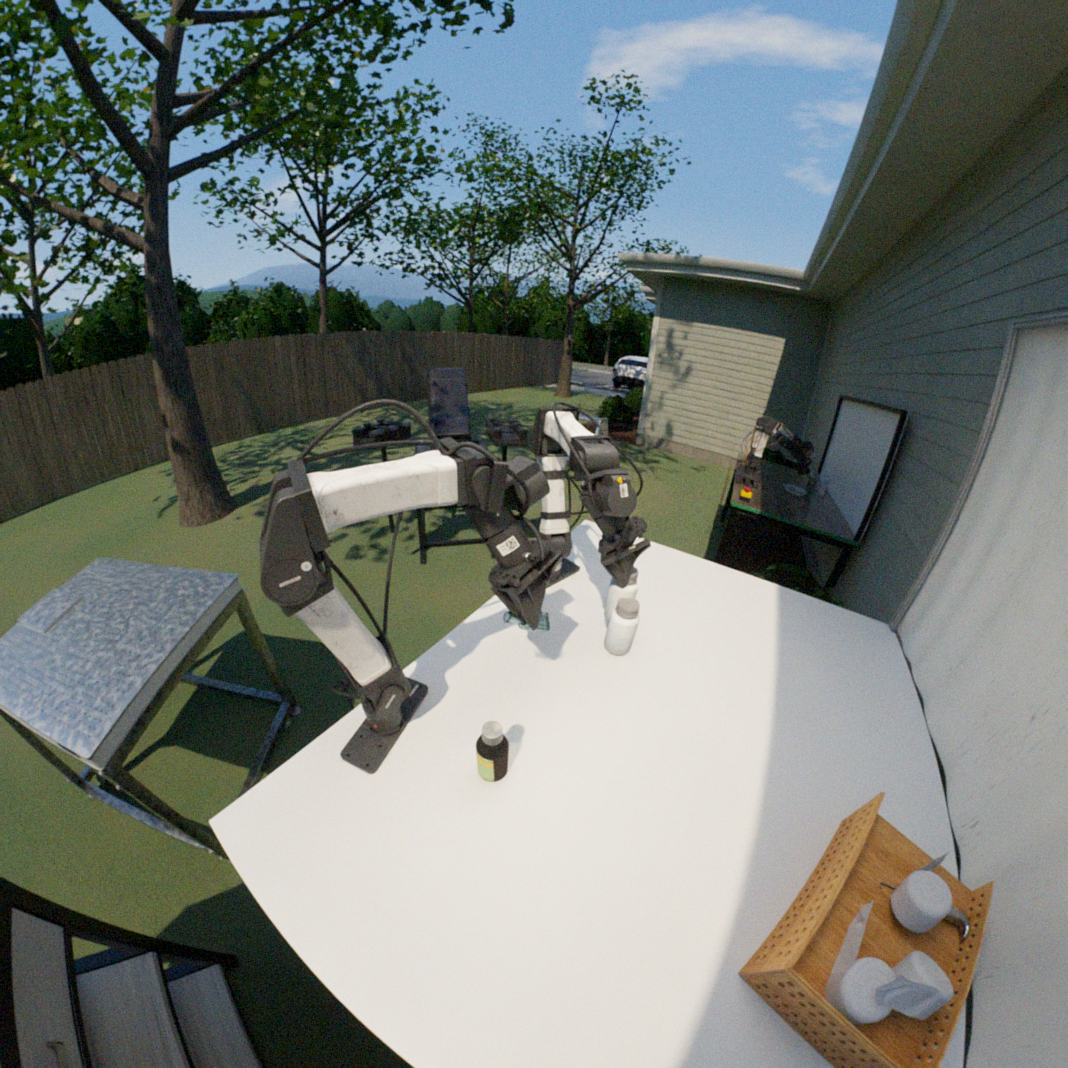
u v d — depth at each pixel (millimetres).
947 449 1006
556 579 978
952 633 544
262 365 5329
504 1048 173
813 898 262
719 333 4780
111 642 669
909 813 359
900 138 670
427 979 237
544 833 426
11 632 533
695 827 425
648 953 272
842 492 2183
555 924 312
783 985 176
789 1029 147
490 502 456
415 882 345
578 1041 181
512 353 11387
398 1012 196
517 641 779
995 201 484
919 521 1162
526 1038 185
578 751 552
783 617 879
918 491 1217
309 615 378
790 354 4314
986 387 739
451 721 588
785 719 590
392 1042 163
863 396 2233
